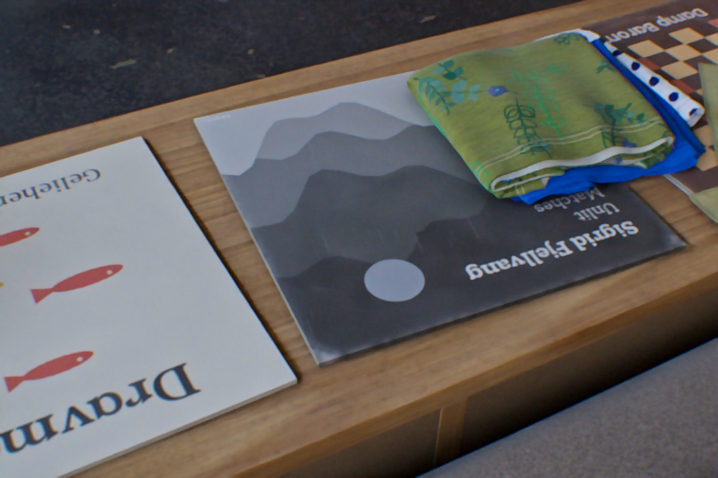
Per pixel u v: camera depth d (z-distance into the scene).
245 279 0.665
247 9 2.645
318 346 0.611
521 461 0.577
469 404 0.623
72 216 0.708
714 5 1.014
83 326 0.620
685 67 0.905
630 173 0.759
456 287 0.657
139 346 0.607
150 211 0.714
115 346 0.606
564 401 0.692
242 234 0.703
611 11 1.003
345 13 2.636
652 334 0.695
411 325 0.627
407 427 0.602
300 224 0.706
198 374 0.590
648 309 0.663
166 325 0.622
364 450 0.594
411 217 0.715
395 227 0.706
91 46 2.469
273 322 0.633
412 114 0.826
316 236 0.696
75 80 2.334
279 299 0.650
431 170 0.762
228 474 0.538
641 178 0.768
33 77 2.343
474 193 0.740
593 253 0.687
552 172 0.729
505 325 0.635
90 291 0.645
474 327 0.633
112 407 0.568
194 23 2.576
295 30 2.552
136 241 0.687
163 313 0.631
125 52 2.446
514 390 0.642
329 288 0.653
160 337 0.614
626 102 0.791
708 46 0.940
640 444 0.586
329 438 0.563
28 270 0.660
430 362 0.608
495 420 0.656
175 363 0.597
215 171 0.763
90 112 2.221
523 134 0.753
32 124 2.178
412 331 0.623
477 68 0.824
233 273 0.670
